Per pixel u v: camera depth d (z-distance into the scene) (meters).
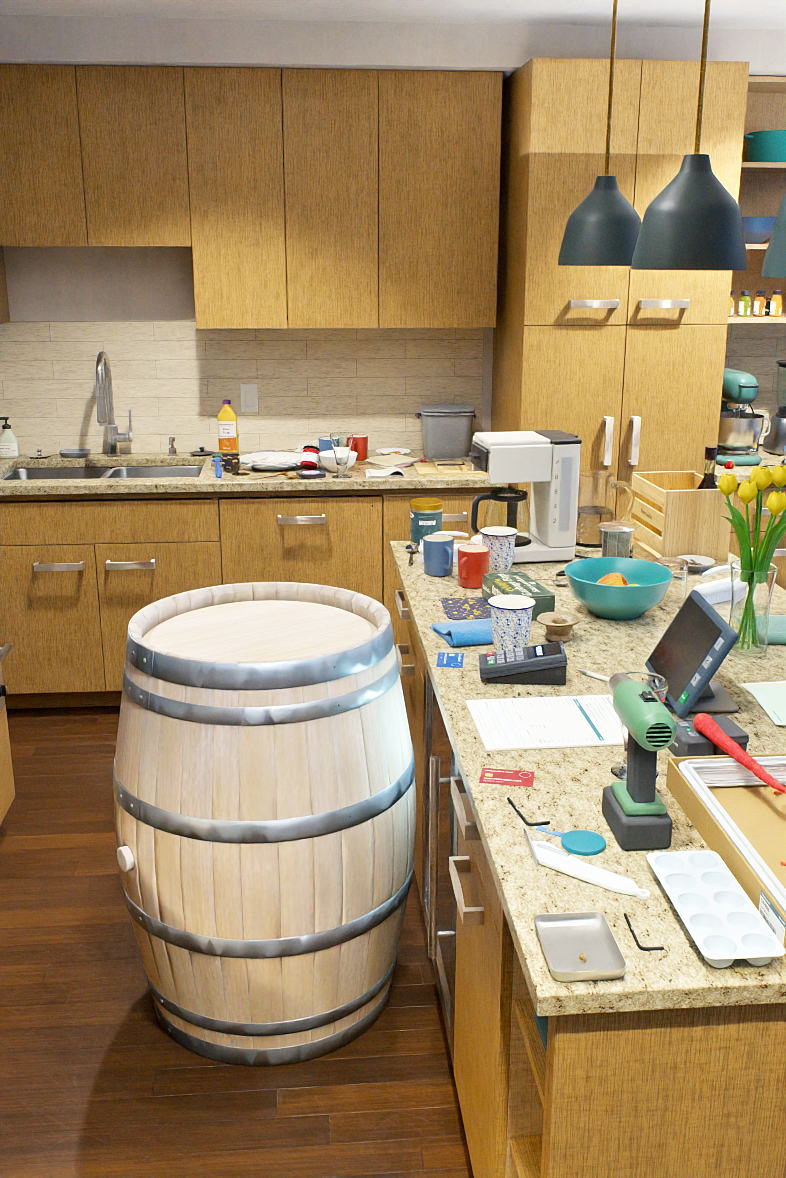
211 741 2.236
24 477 4.560
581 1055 1.345
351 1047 2.541
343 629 2.514
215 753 2.237
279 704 2.226
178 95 4.043
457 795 1.903
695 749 1.841
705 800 1.638
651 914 1.436
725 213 1.992
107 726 4.251
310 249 4.235
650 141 3.906
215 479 4.158
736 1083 1.378
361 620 2.575
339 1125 2.315
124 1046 2.543
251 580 4.236
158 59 3.927
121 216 4.143
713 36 4.064
